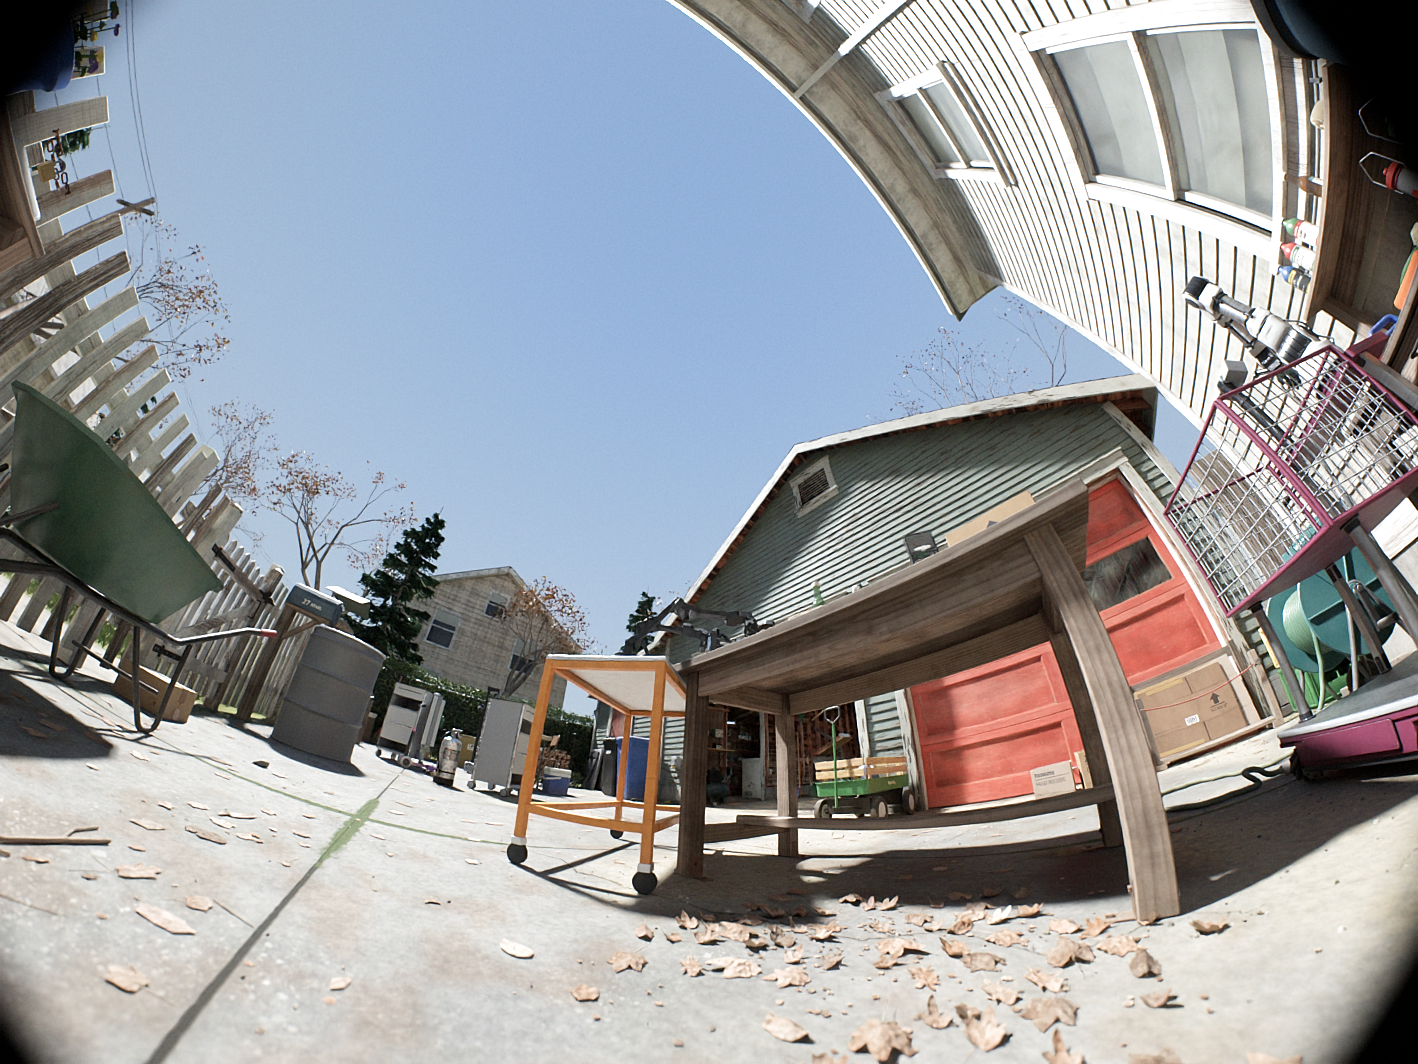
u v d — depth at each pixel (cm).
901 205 275.0
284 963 13.1
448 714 569.9
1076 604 46.3
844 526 406.9
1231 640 75.4
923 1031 17.5
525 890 64.2
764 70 177.5
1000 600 82.7
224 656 125.7
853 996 27.5
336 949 20.1
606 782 504.2
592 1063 16.8
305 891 27.9
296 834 44.4
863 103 188.0
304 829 49.0
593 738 712.3
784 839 127.8
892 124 190.7
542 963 34.7
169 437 57.8
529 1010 23.3
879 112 185.9
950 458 313.1
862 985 29.7
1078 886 35.1
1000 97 77.6
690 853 98.5
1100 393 172.9
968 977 24.3
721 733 580.8
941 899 53.9
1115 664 37.1
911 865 86.2
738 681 117.5
